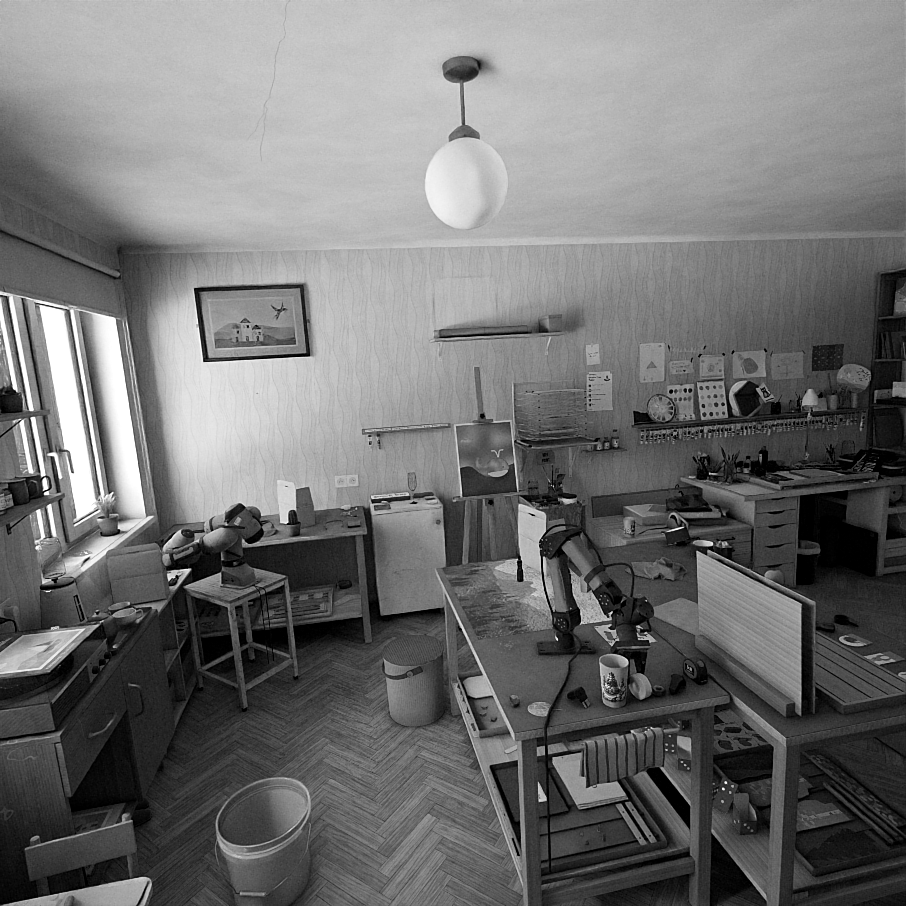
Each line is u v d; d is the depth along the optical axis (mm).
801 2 1438
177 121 1897
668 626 2057
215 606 3865
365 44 1511
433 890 1909
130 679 2167
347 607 3733
